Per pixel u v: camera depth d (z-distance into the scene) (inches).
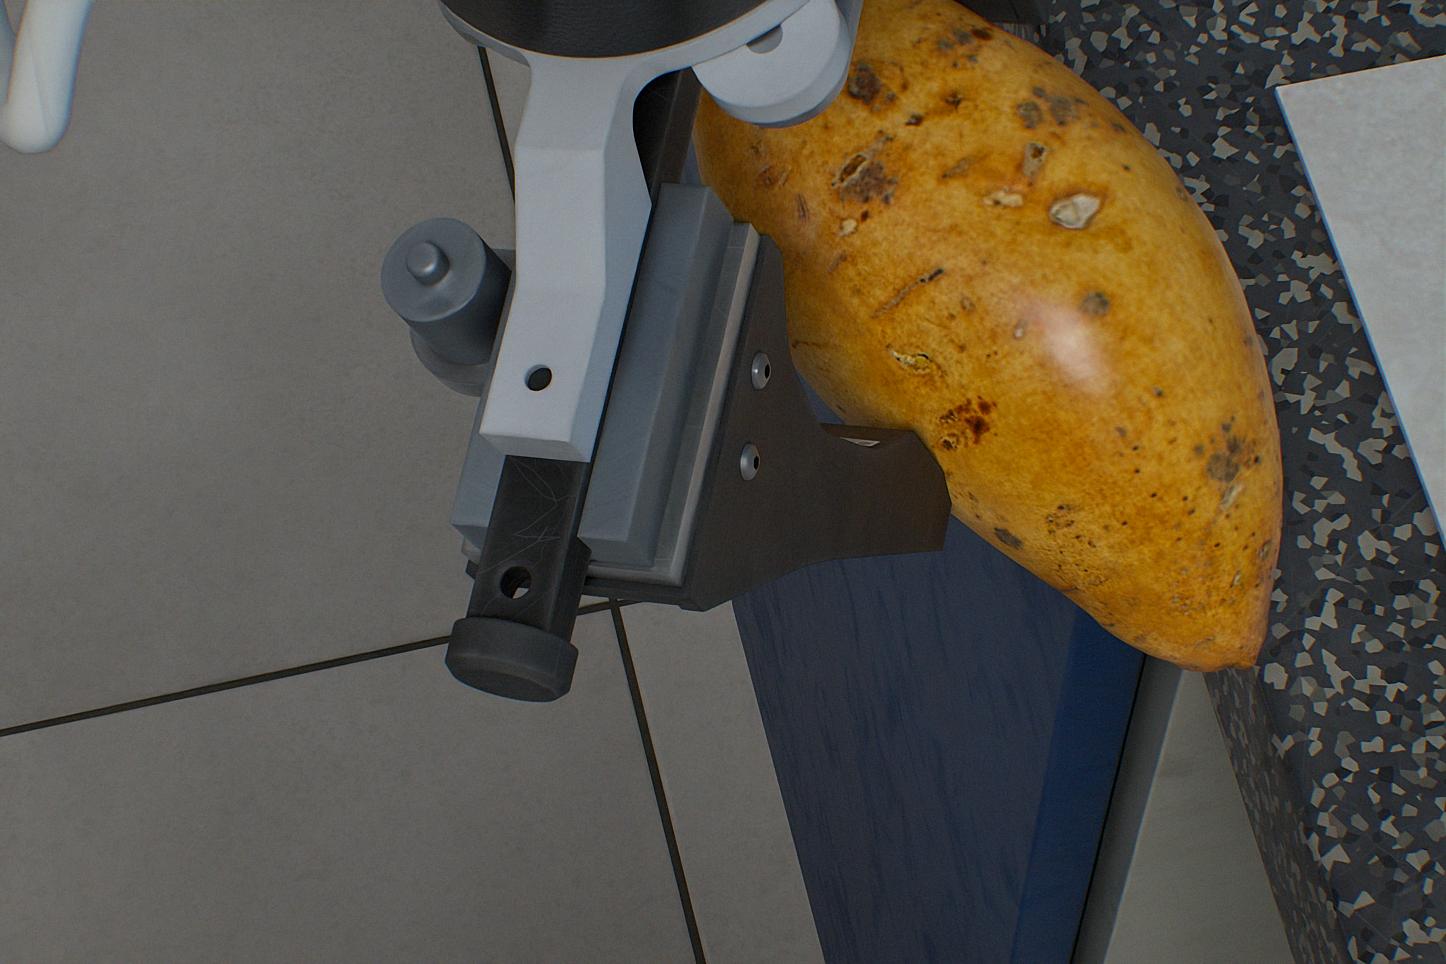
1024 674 29.06
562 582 13.10
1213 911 32.15
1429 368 20.09
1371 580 19.52
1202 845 30.35
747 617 54.05
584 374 13.07
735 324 13.77
